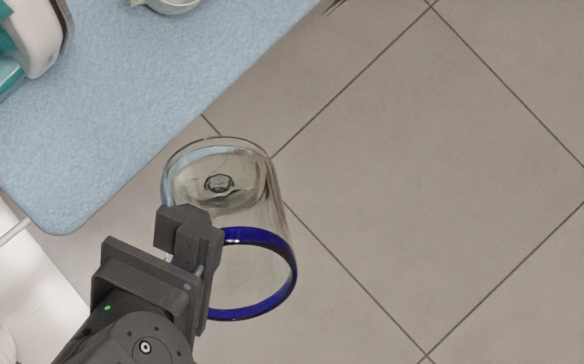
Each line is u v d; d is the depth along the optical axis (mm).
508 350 1831
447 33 1864
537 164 1851
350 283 1837
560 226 1845
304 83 1857
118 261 653
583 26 1866
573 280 1839
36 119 966
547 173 1850
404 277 1838
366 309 1834
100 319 639
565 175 1850
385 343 1831
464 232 1843
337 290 1836
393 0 1866
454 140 1853
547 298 1837
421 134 1853
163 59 970
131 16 972
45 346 1814
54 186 962
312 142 1851
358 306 1834
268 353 1829
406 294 1836
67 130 965
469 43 1863
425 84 1858
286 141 1851
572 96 1858
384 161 1850
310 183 1847
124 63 969
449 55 1861
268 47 976
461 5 1867
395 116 1854
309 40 1861
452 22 1865
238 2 973
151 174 1846
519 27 1865
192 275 628
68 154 964
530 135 1854
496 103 1857
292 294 1835
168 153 1848
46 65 890
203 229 630
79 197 962
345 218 1843
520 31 1864
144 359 559
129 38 971
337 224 1843
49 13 781
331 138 1852
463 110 1856
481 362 1830
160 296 631
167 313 647
